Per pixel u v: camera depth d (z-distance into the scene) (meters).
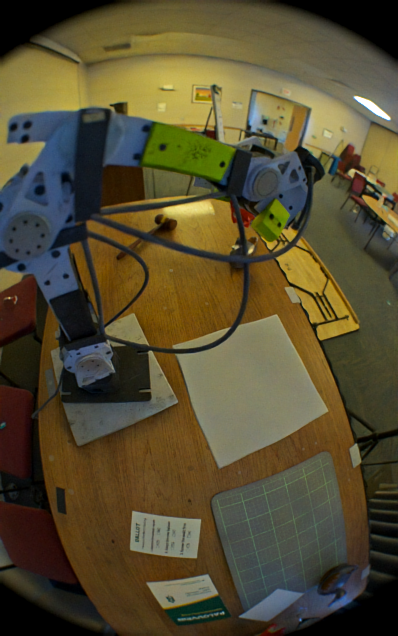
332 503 0.292
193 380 0.459
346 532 0.233
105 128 0.086
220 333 0.526
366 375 1.555
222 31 0.847
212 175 0.164
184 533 0.273
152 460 0.361
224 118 4.063
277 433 0.400
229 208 0.869
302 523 0.273
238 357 0.495
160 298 0.573
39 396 0.399
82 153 0.092
